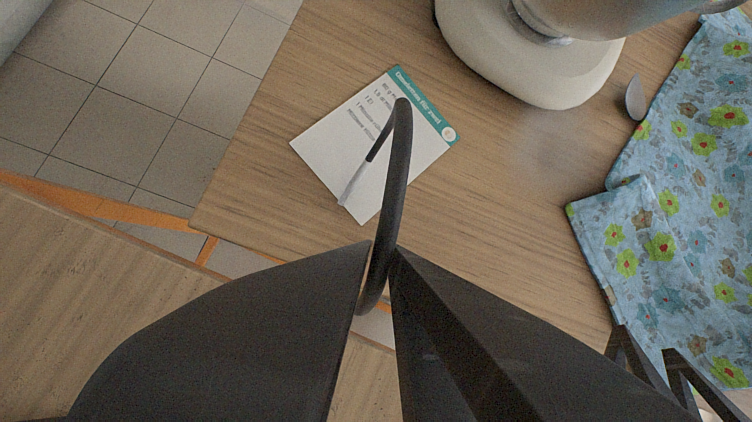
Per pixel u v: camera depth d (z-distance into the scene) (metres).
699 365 0.311
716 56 0.402
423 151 0.296
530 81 0.303
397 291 0.084
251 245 0.247
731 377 0.306
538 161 0.327
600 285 0.313
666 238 0.321
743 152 0.375
